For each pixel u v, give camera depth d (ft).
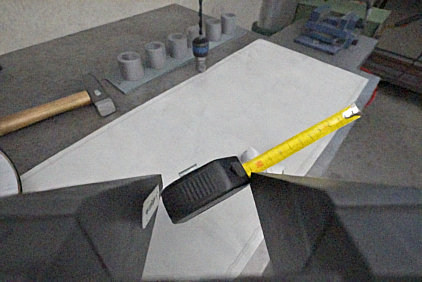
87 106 1.195
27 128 1.069
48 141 1.018
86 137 1.040
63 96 1.245
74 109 1.174
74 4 1.742
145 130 1.084
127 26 1.937
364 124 5.401
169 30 1.910
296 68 1.542
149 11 2.206
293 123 1.157
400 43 6.643
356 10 3.660
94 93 1.128
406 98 6.204
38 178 0.883
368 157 4.695
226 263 0.701
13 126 1.008
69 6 1.724
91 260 0.181
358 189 0.175
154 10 2.230
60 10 1.694
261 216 0.382
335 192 0.172
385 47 6.940
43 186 0.860
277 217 0.295
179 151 1.002
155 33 1.859
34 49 1.600
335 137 1.101
